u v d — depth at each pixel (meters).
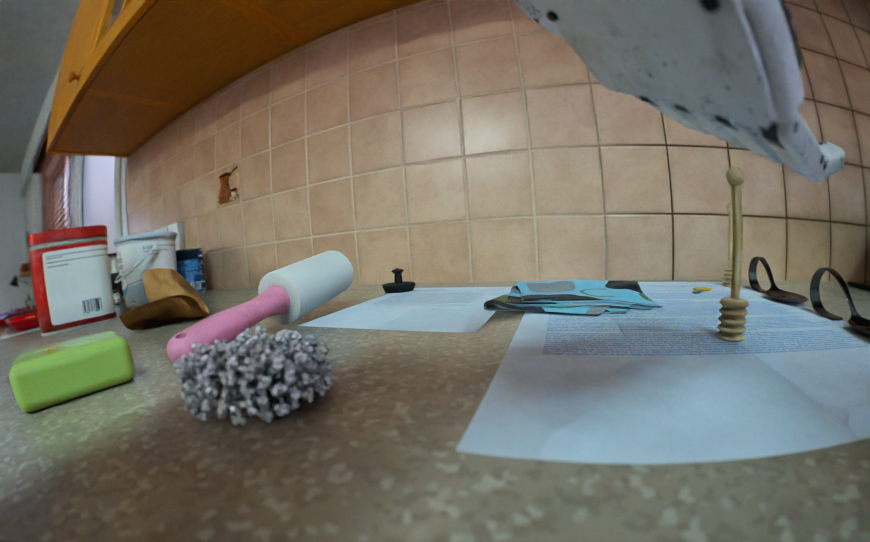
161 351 0.229
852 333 0.126
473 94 0.487
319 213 0.629
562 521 0.067
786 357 0.125
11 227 2.486
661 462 0.080
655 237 0.433
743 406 0.096
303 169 0.625
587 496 0.074
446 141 0.518
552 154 0.465
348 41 0.541
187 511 0.069
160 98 0.622
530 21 0.427
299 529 0.069
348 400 0.145
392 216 0.576
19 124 1.573
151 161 0.846
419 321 0.290
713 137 0.368
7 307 2.492
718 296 0.294
